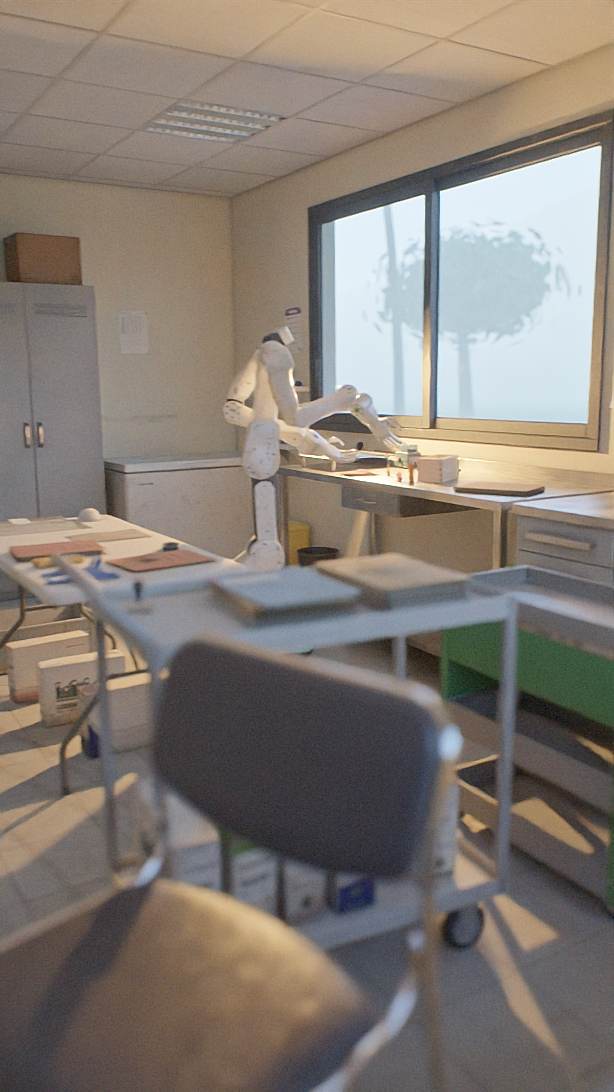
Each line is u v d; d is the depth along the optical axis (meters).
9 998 1.219
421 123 4.629
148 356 6.357
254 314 6.381
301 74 3.906
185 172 5.693
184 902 1.441
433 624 1.901
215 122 4.608
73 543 3.404
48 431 5.612
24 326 5.438
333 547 5.804
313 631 1.776
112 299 6.159
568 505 3.286
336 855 1.248
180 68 3.813
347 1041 1.160
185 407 6.565
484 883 2.087
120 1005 1.196
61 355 5.582
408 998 1.218
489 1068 1.779
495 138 4.193
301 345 5.876
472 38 3.517
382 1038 1.176
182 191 6.270
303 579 2.048
